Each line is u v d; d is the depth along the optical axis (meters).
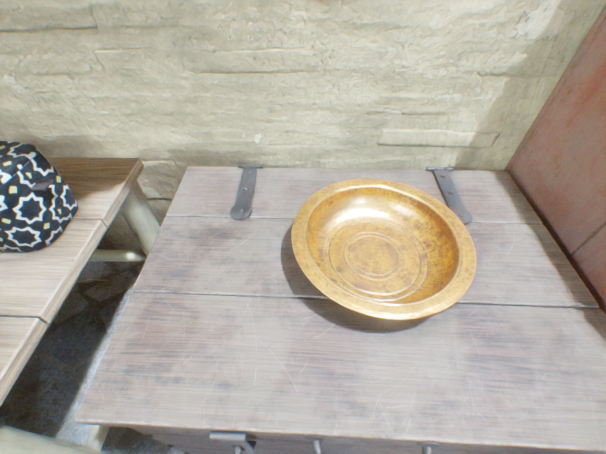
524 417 0.308
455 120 0.620
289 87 0.581
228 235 0.479
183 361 0.352
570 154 0.496
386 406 0.317
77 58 0.564
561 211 0.511
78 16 0.511
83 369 0.755
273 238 0.473
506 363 0.343
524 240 0.460
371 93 0.585
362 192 0.486
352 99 0.593
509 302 0.393
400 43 0.519
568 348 0.352
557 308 0.386
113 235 0.945
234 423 0.310
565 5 0.471
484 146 0.656
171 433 0.422
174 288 0.417
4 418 0.688
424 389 0.327
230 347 0.361
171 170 0.745
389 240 0.461
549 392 0.323
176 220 0.503
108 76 0.588
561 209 0.511
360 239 0.463
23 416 0.690
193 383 0.336
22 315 0.364
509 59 0.532
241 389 0.331
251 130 0.652
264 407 0.319
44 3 0.500
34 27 0.528
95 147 0.708
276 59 0.545
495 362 0.344
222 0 0.488
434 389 0.327
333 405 0.319
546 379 0.331
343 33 0.513
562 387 0.325
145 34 0.531
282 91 0.586
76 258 0.418
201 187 0.558
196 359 0.353
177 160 0.722
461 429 0.302
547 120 0.545
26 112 0.653
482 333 0.366
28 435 0.376
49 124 0.671
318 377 0.337
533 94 0.572
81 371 0.752
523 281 0.413
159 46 0.543
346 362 0.347
